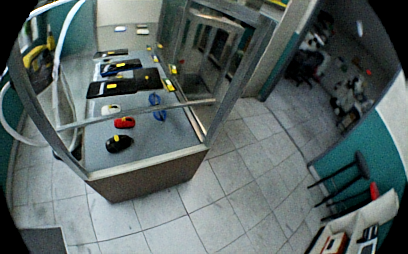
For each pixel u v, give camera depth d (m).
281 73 1.529
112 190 0.548
